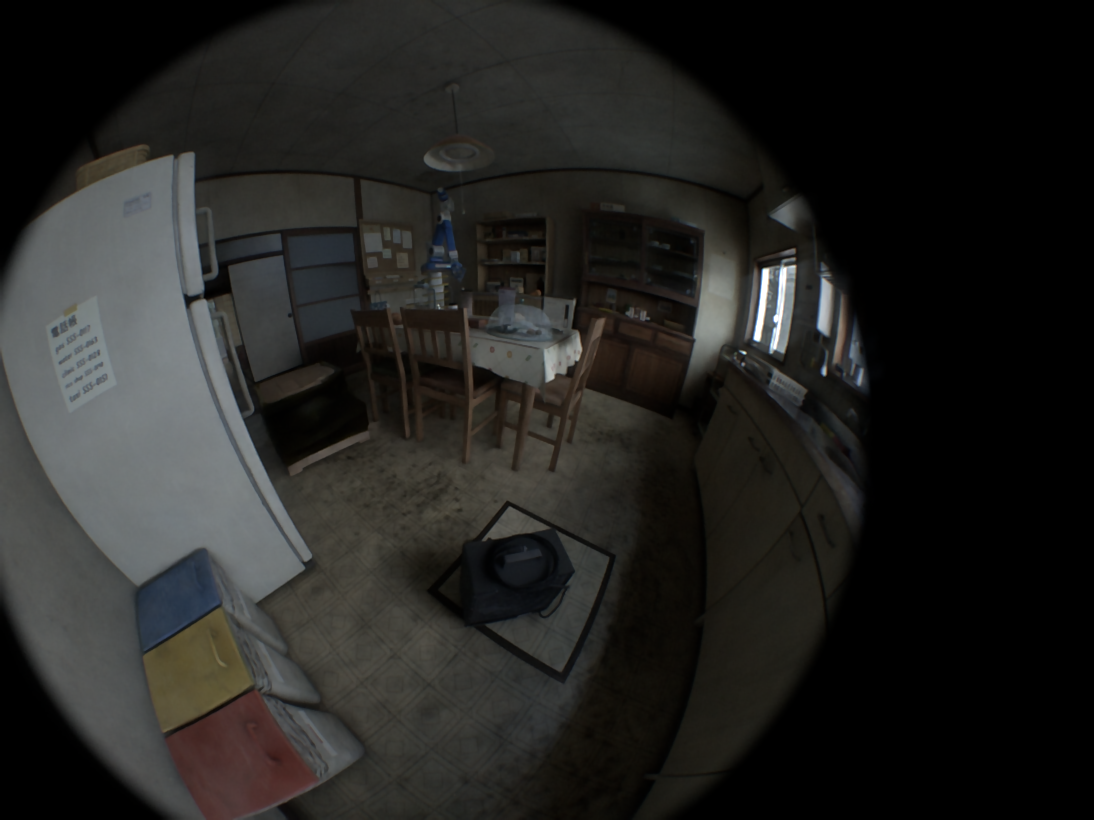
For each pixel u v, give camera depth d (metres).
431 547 1.027
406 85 0.604
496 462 1.463
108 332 0.244
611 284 1.726
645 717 0.297
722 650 0.237
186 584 0.419
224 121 0.460
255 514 0.685
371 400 1.864
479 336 1.130
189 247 0.320
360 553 1.014
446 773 0.326
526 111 0.771
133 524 0.379
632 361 1.853
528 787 0.243
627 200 1.313
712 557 0.560
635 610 0.635
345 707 0.505
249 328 2.832
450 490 1.303
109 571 0.316
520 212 2.157
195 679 0.239
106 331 0.239
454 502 1.232
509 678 0.564
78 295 0.145
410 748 0.401
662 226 1.089
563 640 0.631
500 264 2.572
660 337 1.548
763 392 0.412
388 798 0.253
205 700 0.211
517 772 0.296
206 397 0.488
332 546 1.044
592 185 1.458
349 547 1.040
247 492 0.647
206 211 0.320
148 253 0.250
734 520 0.494
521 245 2.377
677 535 0.836
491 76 0.477
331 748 0.274
